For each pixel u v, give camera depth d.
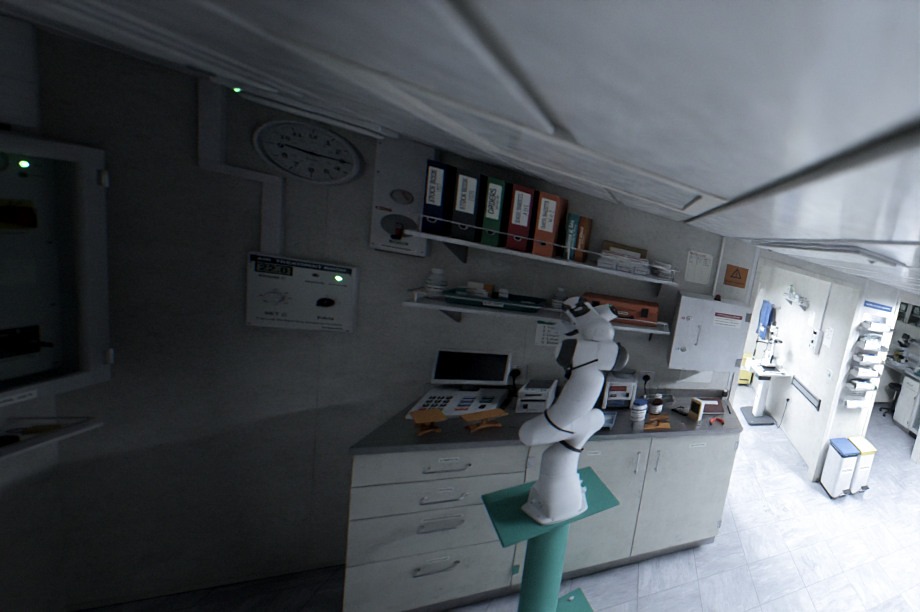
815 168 0.450
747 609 1.859
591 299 1.729
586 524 1.699
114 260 1.115
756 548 2.274
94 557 1.222
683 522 2.004
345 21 0.332
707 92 0.279
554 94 0.381
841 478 2.980
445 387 1.617
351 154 1.303
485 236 1.414
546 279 1.748
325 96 0.824
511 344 1.731
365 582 1.297
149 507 1.260
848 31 0.173
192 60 0.692
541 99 0.465
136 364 1.179
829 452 3.110
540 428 1.176
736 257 2.278
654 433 1.772
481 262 1.599
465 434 1.399
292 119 1.235
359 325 1.437
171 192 1.142
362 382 1.480
